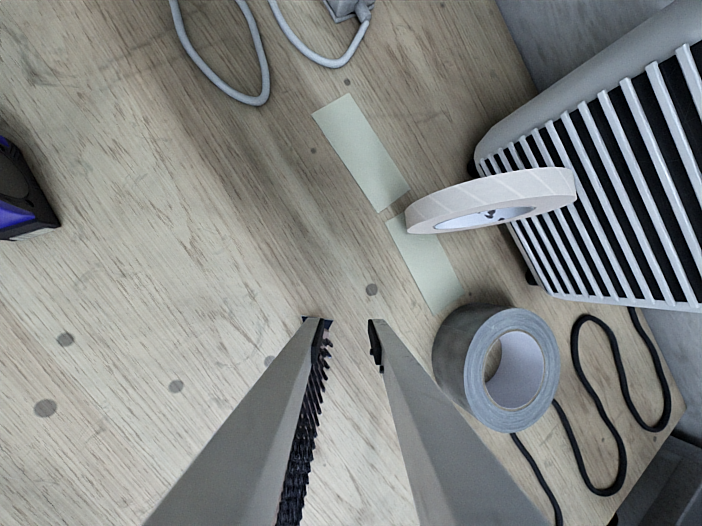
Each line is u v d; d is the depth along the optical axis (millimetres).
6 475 180
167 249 210
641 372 371
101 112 199
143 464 202
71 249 192
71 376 191
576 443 323
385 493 258
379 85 266
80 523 191
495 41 309
